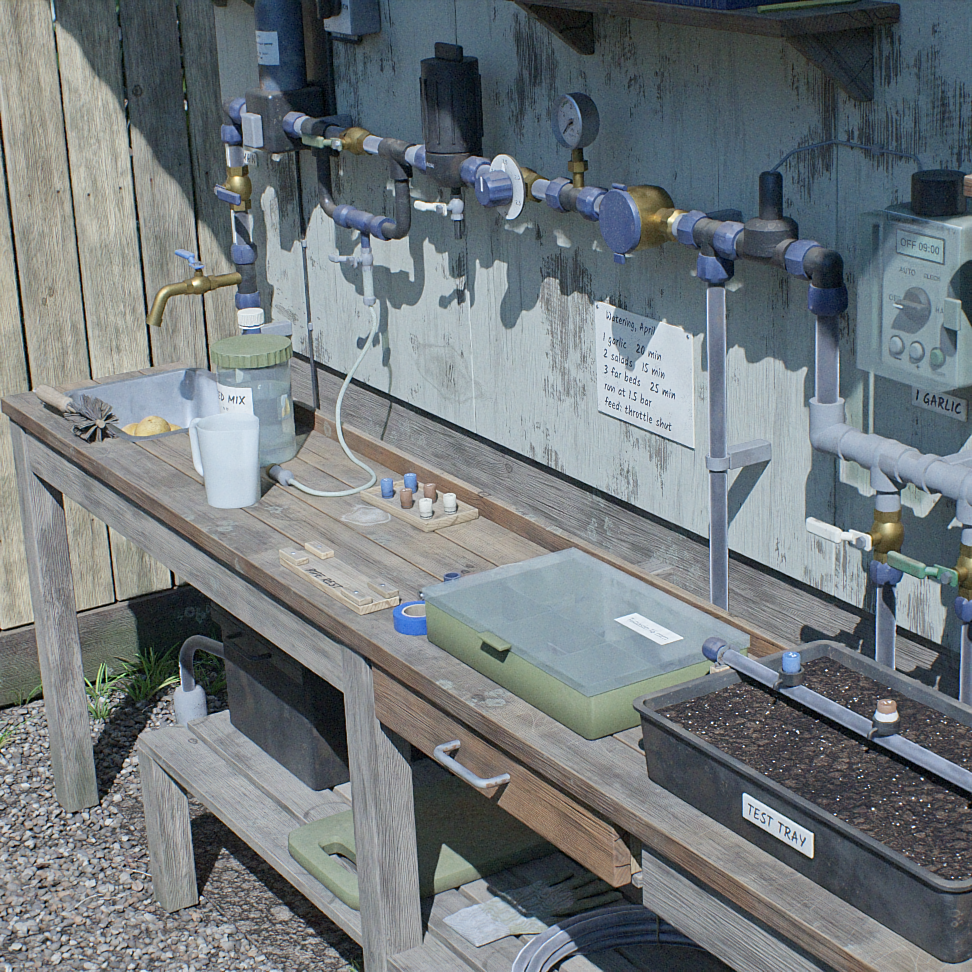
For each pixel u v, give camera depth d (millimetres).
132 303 4173
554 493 3020
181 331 4242
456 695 2390
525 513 2855
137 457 3252
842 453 2296
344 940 3343
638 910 2725
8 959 3354
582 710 2258
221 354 3126
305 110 3298
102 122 4045
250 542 2880
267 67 3277
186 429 3367
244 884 3522
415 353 3260
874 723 2017
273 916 3421
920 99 2203
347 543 2859
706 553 2730
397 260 3247
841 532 2280
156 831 3417
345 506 2999
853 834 1874
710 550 2556
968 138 2155
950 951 1815
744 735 2102
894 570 2280
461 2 2932
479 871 2907
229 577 2923
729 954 2042
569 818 2247
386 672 2554
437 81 2826
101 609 4308
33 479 3597
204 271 4241
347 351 3457
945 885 1784
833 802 1958
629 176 2678
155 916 3444
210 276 3520
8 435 4107
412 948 2757
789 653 2131
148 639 4380
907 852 1868
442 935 2785
